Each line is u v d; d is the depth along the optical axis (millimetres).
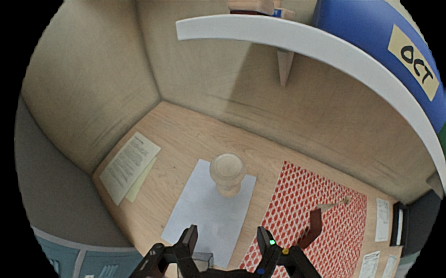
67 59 117
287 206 345
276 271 225
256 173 418
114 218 282
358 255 186
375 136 239
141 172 402
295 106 350
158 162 434
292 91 322
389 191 286
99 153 407
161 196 358
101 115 372
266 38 65
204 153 463
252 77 352
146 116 595
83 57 184
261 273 57
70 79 170
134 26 310
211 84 443
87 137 328
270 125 455
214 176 231
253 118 471
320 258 227
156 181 388
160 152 461
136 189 362
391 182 260
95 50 218
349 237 244
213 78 419
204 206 348
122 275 170
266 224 316
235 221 324
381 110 186
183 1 221
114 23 219
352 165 363
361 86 194
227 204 354
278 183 393
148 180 388
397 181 231
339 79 223
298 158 452
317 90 279
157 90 629
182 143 489
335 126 316
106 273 108
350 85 214
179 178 401
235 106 470
